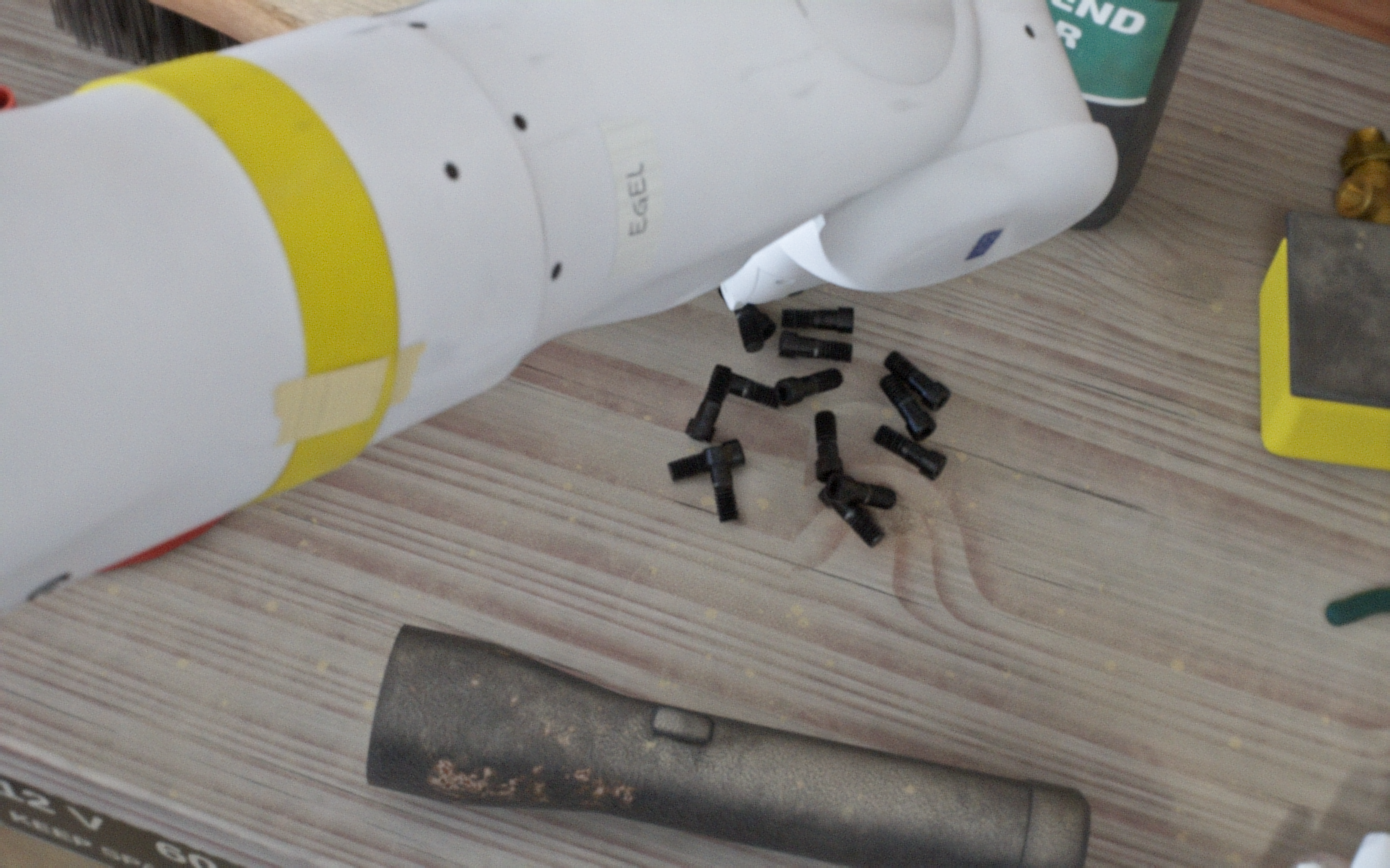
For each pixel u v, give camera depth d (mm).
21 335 340
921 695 771
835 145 472
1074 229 874
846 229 550
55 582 363
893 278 572
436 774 709
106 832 1350
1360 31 928
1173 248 872
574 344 837
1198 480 820
